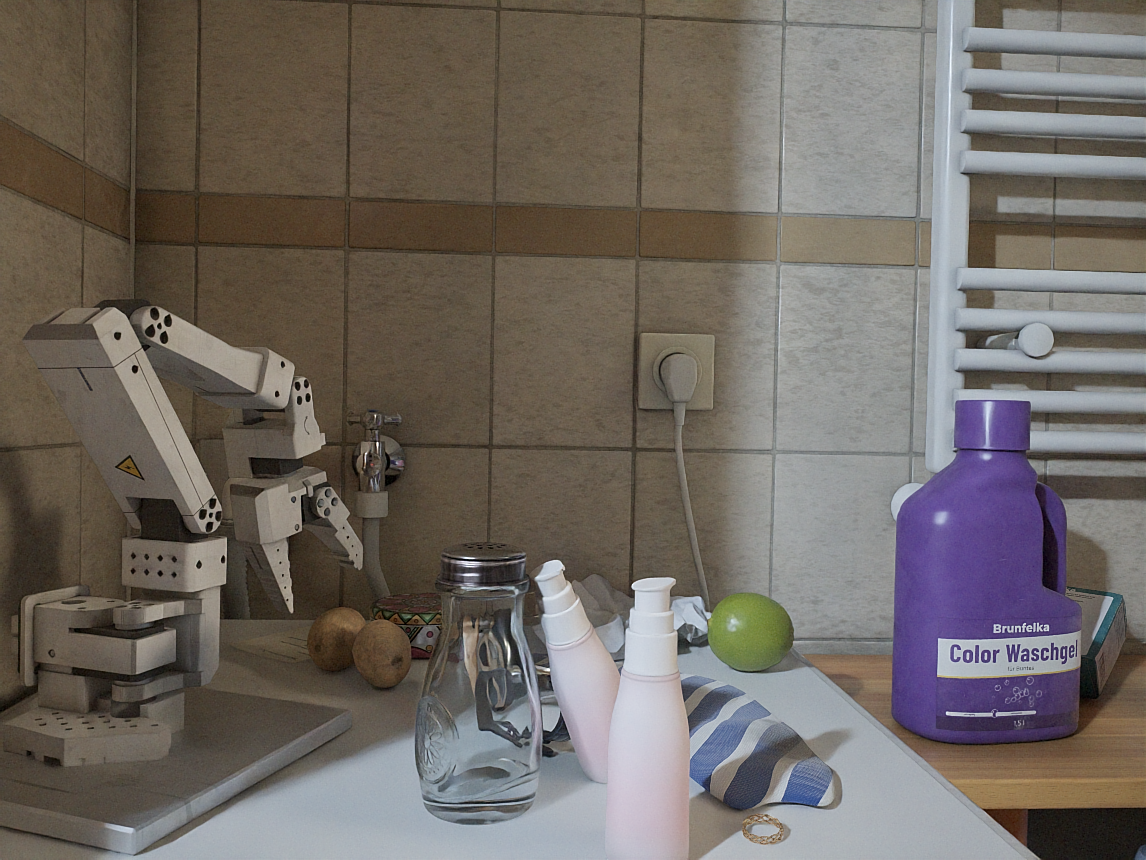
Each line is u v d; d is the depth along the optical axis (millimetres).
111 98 864
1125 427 986
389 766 511
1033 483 713
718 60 948
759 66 951
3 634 698
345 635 680
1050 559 744
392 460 921
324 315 927
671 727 397
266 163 920
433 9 928
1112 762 672
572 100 939
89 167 824
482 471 941
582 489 948
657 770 393
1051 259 978
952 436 889
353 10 923
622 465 951
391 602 758
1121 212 981
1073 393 889
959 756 677
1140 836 886
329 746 540
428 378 935
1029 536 701
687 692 628
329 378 929
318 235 925
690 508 925
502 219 937
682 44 946
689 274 951
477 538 942
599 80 940
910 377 969
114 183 874
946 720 698
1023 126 877
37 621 514
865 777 509
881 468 969
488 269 937
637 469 951
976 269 880
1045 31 880
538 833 433
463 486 940
